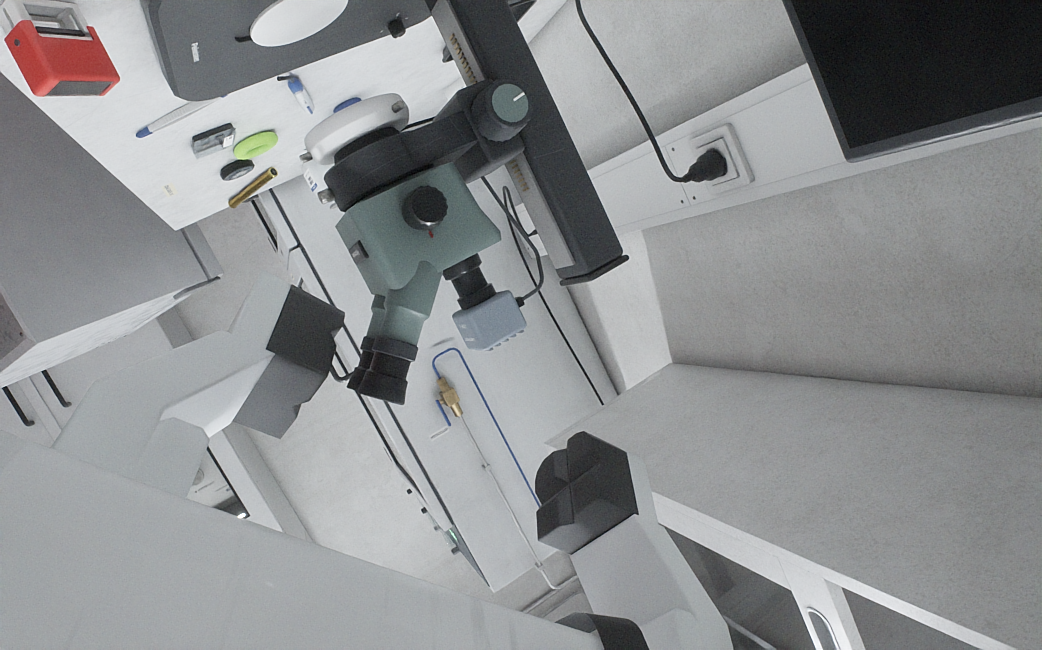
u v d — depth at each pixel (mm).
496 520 1559
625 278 1342
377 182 539
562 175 618
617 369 1600
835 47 332
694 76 888
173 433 69
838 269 834
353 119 528
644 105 1014
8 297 1080
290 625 55
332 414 2795
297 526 2579
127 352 2043
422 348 1492
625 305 1400
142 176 867
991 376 707
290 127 994
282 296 95
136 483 57
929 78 292
